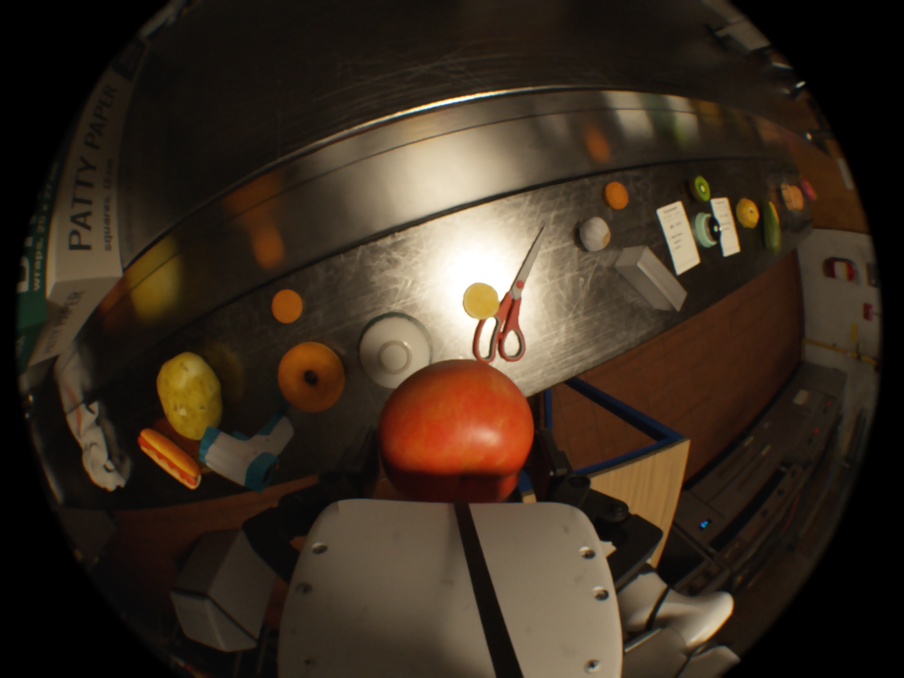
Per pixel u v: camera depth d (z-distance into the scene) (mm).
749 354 1703
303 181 174
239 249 240
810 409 1241
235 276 321
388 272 473
